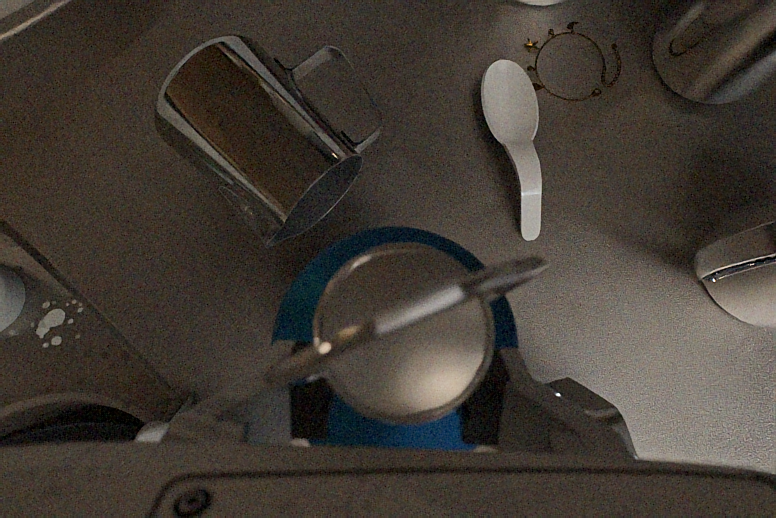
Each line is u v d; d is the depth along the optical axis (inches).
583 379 13.55
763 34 12.81
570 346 13.72
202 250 13.98
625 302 14.01
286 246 14.07
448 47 15.48
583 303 13.97
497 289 3.49
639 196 14.66
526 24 15.72
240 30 15.40
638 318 13.93
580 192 14.64
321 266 5.60
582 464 2.90
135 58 15.10
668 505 2.64
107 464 2.73
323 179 14.31
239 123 11.24
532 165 13.63
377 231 5.80
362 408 3.21
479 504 2.56
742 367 13.74
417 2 15.77
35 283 14.26
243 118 11.24
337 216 14.29
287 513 2.47
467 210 14.43
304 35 15.43
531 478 2.74
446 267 3.43
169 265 13.87
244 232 14.12
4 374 13.77
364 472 2.72
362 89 13.21
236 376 13.31
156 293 13.70
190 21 15.40
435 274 3.41
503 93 15.02
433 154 14.76
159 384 13.78
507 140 14.36
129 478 2.64
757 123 15.20
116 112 14.74
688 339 13.85
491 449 13.12
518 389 4.12
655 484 2.76
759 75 13.95
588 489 2.69
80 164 14.38
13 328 14.01
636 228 14.46
